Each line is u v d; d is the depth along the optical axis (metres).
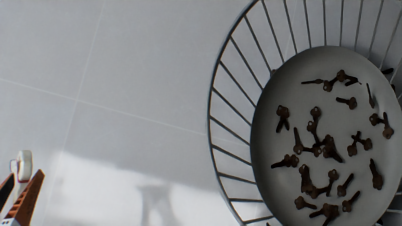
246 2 1.054
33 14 1.040
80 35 1.032
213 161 0.653
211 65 1.023
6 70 1.013
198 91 1.010
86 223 0.950
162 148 0.984
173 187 0.968
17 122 0.990
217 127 0.995
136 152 0.981
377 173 0.962
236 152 0.985
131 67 1.019
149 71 1.018
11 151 0.977
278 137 0.986
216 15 1.046
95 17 1.041
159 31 1.037
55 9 1.043
